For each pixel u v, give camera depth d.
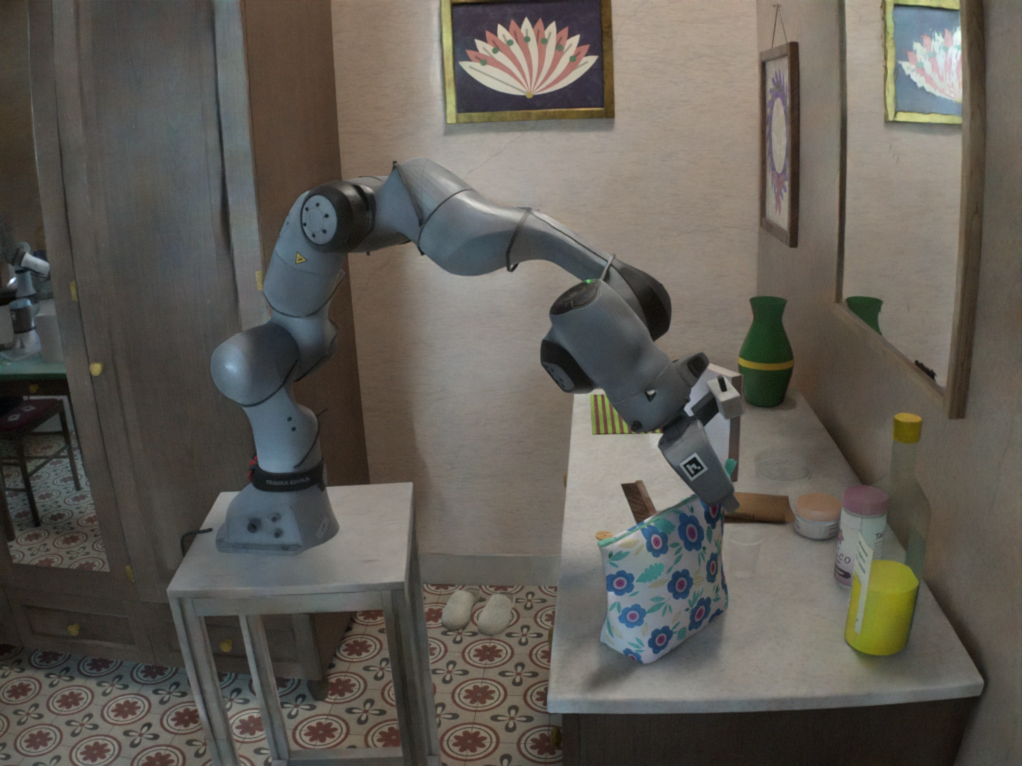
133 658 2.282
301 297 1.304
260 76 1.835
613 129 2.386
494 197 2.482
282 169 1.996
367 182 1.179
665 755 0.931
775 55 1.937
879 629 0.908
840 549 1.065
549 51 2.324
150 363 1.986
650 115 2.363
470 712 2.235
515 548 2.829
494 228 1.101
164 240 1.887
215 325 1.938
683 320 2.538
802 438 1.580
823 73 1.606
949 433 1.056
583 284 0.994
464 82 2.374
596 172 2.430
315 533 1.463
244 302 1.913
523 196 2.472
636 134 2.384
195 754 2.060
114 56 1.761
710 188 2.409
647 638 0.947
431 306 2.602
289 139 2.037
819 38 1.609
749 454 1.521
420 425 2.727
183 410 2.015
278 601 1.345
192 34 1.733
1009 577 0.858
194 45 1.740
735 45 2.275
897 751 0.904
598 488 1.418
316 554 1.436
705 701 0.885
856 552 0.941
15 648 2.488
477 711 2.238
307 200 1.160
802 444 1.552
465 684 2.356
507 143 2.429
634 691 0.905
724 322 2.526
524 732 2.147
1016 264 0.845
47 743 2.052
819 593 1.066
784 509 1.265
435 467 2.767
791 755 0.917
